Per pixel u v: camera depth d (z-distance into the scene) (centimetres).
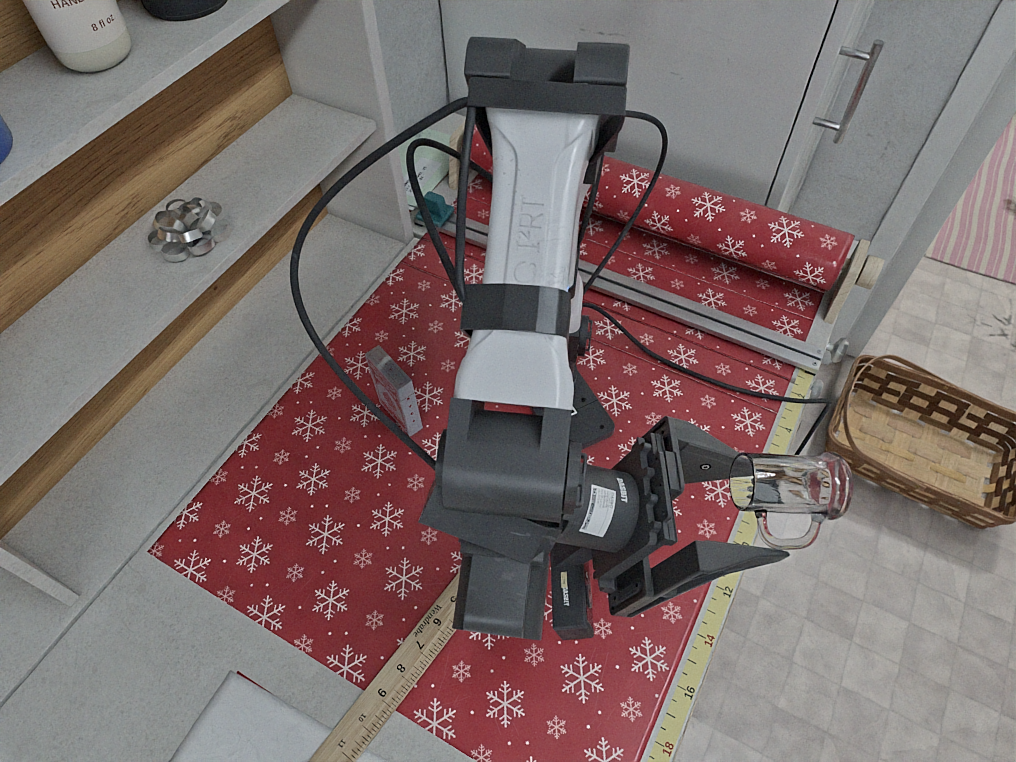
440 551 68.2
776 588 155.6
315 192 92.9
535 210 37.6
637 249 91.5
